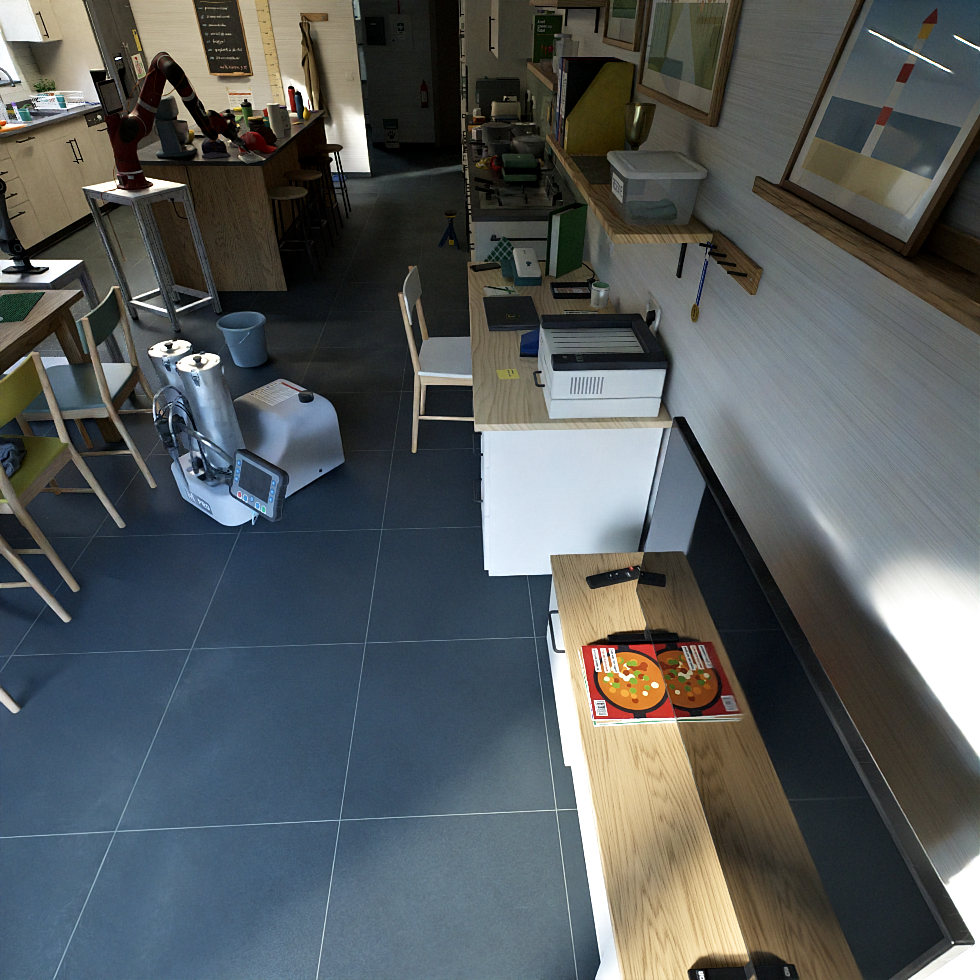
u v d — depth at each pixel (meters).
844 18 1.086
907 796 0.971
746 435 1.493
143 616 2.302
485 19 5.831
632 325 2.152
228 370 3.838
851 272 1.078
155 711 1.995
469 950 1.500
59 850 1.671
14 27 5.918
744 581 1.025
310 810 1.755
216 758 1.873
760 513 1.431
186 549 2.584
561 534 2.331
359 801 1.775
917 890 0.643
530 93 5.769
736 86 1.509
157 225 4.563
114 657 2.158
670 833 1.258
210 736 1.929
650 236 1.650
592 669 1.541
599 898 1.485
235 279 4.830
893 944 0.683
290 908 1.567
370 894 1.592
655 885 1.184
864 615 1.063
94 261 5.399
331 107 7.577
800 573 1.265
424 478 2.983
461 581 2.453
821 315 1.170
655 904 1.160
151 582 2.436
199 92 7.424
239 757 1.876
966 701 0.851
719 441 1.653
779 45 1.305
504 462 2.111
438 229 6.271
